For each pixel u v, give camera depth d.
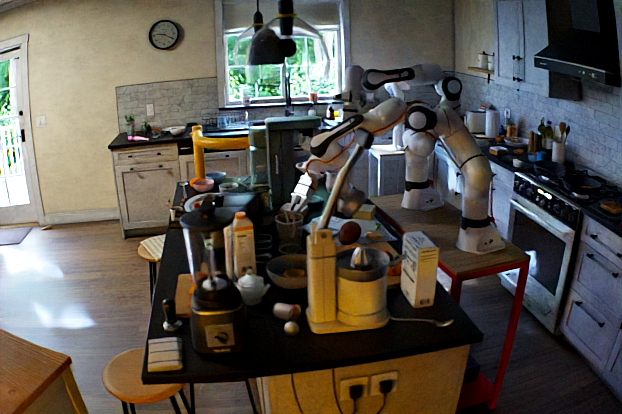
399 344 1.397
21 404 1.081
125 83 4.599
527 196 2.996
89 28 4.326
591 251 2.367
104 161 4.820
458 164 1.927
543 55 2.791
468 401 2.164
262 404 2.137
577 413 2.044
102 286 3.634
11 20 4.062
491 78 4.385
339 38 4.916
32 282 3.645
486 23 4.277
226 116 4.894
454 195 4.185
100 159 4.804
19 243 4.406
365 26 4.823
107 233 4.663
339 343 1.417
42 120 4.530
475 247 1.986
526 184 2.996
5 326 2.963
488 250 1.987
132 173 4.322
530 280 2.997
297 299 1.666
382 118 1.941
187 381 1.283
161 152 4.308
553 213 2.710
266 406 1.938
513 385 2.409
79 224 4.907
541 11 2.873
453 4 4.873
